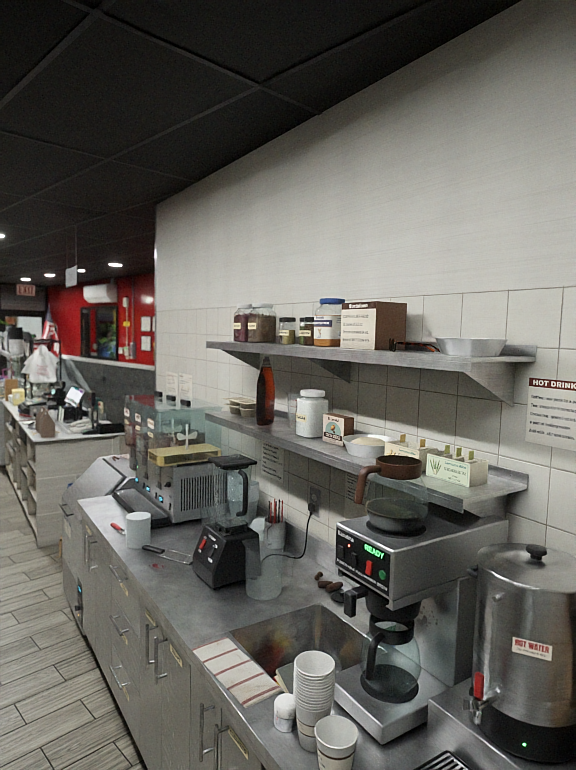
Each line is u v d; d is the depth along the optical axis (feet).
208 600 6.132
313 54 5.510
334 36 5.167
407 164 5.703
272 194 8.022
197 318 10.518
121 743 7.788
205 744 5.149
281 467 8.021
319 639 6.140
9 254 21.529
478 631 3.765
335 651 5.931
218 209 9.585
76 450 14.901
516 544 4.034
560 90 4.290
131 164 9.323
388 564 3.898
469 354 4.361
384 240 6.031
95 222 14.553
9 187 11.105
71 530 10.582
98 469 11.128
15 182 10.704
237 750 4.566
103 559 8.370
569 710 3.443
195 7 4.756
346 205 6.575
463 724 3.825
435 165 5.384
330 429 6.158
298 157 7.417
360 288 6.401
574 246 4.230
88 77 6.135
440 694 4.137
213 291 9.863
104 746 7.734
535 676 3.430
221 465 6.392
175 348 11.563
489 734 3.649
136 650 7.001
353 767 3.825
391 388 6.006
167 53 5.555
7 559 13.813
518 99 4.599
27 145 8.489
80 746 7.715
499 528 4.539
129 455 10.734
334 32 5.098
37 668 9.446
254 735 4.123
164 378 12.196
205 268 10.131
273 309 8.095
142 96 6.596
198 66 5.811
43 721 8.186
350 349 5.409
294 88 6.275
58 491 14.738
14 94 6.600
